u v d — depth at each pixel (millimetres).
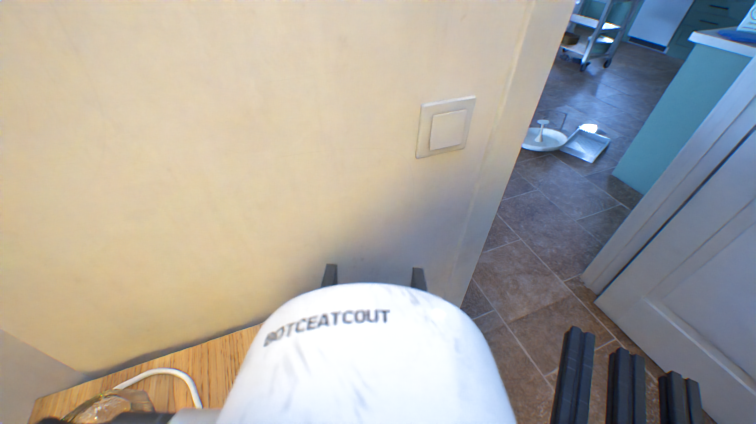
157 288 424
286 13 275
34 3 214
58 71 242
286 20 278
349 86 341
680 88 1712
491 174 522
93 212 324
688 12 3866
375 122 383
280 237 449
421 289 111
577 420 355
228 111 310
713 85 1583
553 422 369
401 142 419
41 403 385
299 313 84
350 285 92
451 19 335
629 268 1240
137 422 74
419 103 390
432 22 329
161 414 76
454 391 65
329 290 91
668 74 3682
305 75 316
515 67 395
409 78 362
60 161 282
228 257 436
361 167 421
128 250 369
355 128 378
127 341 469
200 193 356
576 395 379
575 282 1532
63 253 340
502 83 419
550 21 370
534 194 2021
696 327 1081
